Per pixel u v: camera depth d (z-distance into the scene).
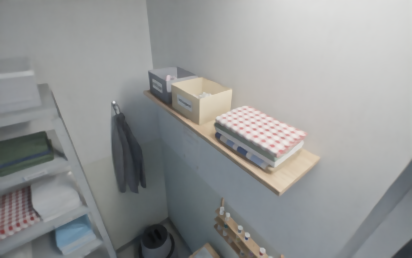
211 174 1.278
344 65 0.529
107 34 1.204
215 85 0.920
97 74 1.264
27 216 1.057
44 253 1.308
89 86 1.265
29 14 0.962
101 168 1.574
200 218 1.653
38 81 1.093
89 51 1.183
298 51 0.612
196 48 1.002
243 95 0.848
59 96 1.186
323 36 0.547
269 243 1.022
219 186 1.244
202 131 0.771
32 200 1.055
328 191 0.676
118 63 1.316
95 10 1.117
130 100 1.481
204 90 0.997
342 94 0.554
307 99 0.636
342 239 0.690
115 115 1.380
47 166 0.949
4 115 0.782
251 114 0.720
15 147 0.940
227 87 0.864
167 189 2.136
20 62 0.885
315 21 0.551
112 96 1.384
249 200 1.043
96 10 1.120
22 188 1.213
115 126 1.406
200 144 1.270
